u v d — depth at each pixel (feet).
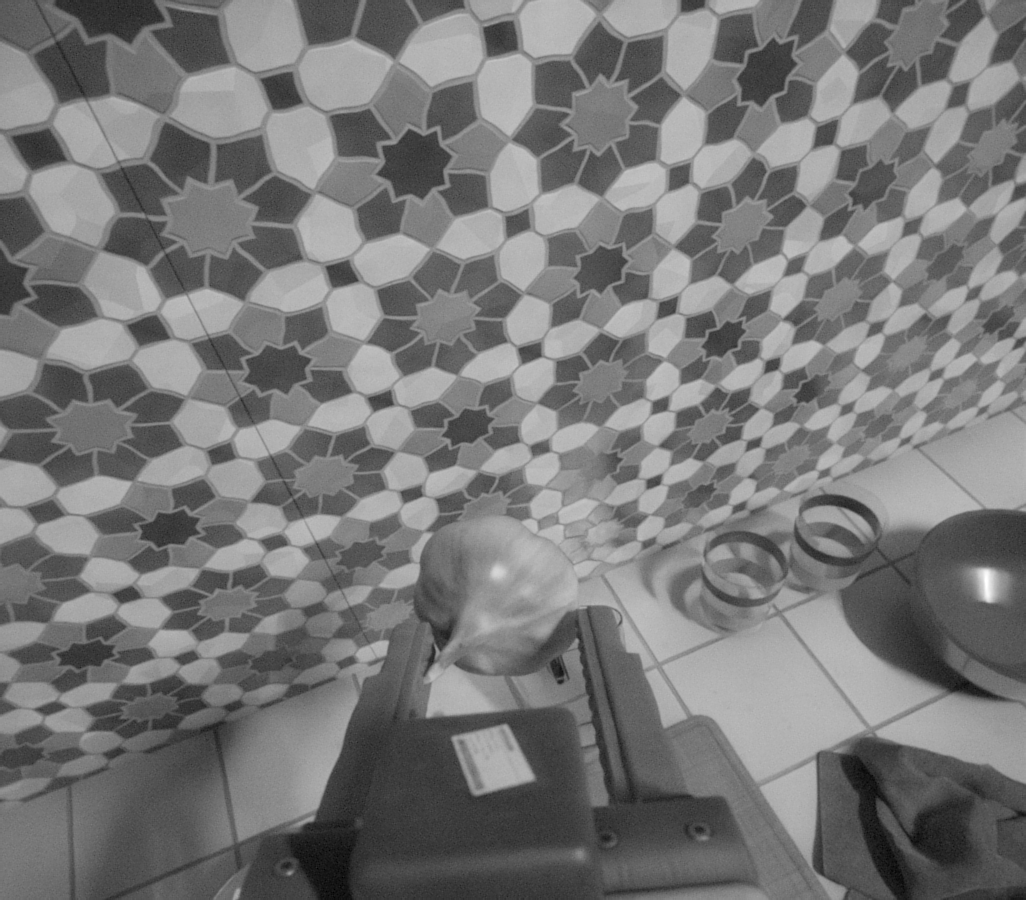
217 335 1.060
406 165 0.994
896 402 1.951
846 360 1.723
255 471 1.264
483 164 1.036
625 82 1.033
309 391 1.191
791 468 1.979
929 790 1.479
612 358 1.412
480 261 1.146
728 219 1.282
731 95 1.113
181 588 1.394
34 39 0.751
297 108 0.893
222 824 1.630
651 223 1.223
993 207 1.541
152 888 1.554
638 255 1.260
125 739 1.666
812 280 1.479
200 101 0.848
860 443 2.031
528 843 0.321
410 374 1.248
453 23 0.894
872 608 1.863
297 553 1.452
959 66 1.244
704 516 1.978
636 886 0.381
